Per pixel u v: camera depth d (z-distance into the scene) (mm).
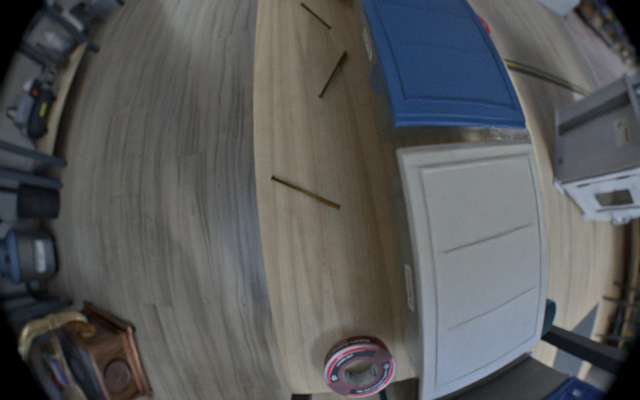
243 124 640
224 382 547
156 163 627
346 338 362
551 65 706
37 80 342
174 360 551
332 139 407
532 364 344
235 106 647
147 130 641
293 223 391
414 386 549
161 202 613
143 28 712
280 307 374
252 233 605
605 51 855
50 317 244
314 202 395
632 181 237
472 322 229
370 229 390
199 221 608
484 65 271
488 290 234
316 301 376
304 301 376
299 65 425
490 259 238
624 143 269
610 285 557
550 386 222
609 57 849
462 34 278
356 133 409
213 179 621
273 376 555
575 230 604
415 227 243
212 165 626
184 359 553
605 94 325
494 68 271
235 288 587
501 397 296
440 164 251
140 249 595
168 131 639
